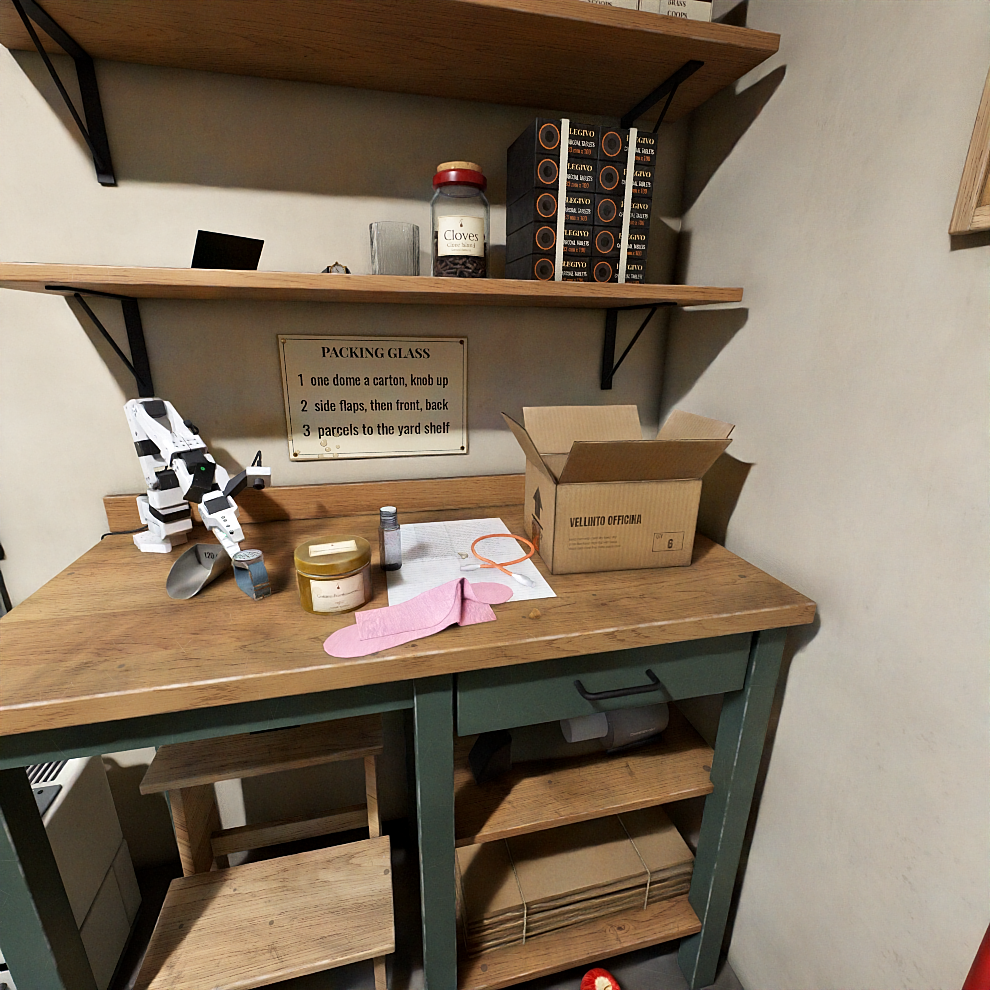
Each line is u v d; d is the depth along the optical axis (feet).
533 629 2.116
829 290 2.350
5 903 1.944
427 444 3.442
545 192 2.535
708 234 3.143
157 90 2.602
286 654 1.937
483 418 3.496
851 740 2.375
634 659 2.328
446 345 3.281
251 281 2.169
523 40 2.317
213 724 1.943
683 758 3.039
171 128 2.659
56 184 2.619
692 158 3.249
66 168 2.609
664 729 3.262
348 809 3.593
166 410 2.688
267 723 1.994
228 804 3.926
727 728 2.716
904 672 2.113
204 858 3.261
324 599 2.181
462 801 2.745
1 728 1.667
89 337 2.843
